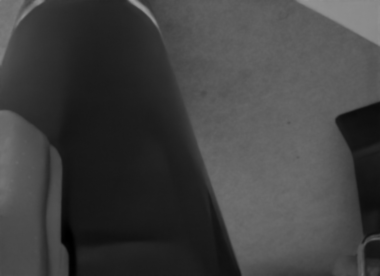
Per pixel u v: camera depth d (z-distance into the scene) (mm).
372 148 247
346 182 291
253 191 285
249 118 259
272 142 269
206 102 251
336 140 274
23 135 89
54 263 78
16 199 80
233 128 261
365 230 275
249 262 315
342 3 233
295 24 236
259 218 296
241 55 240
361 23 240
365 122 257
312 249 317
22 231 75
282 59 244
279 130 266
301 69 249
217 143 265
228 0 225
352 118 261
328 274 332
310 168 282
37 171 86
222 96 251
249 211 292
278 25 235
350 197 298
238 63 242
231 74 245
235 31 234
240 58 241
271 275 324
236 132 263
